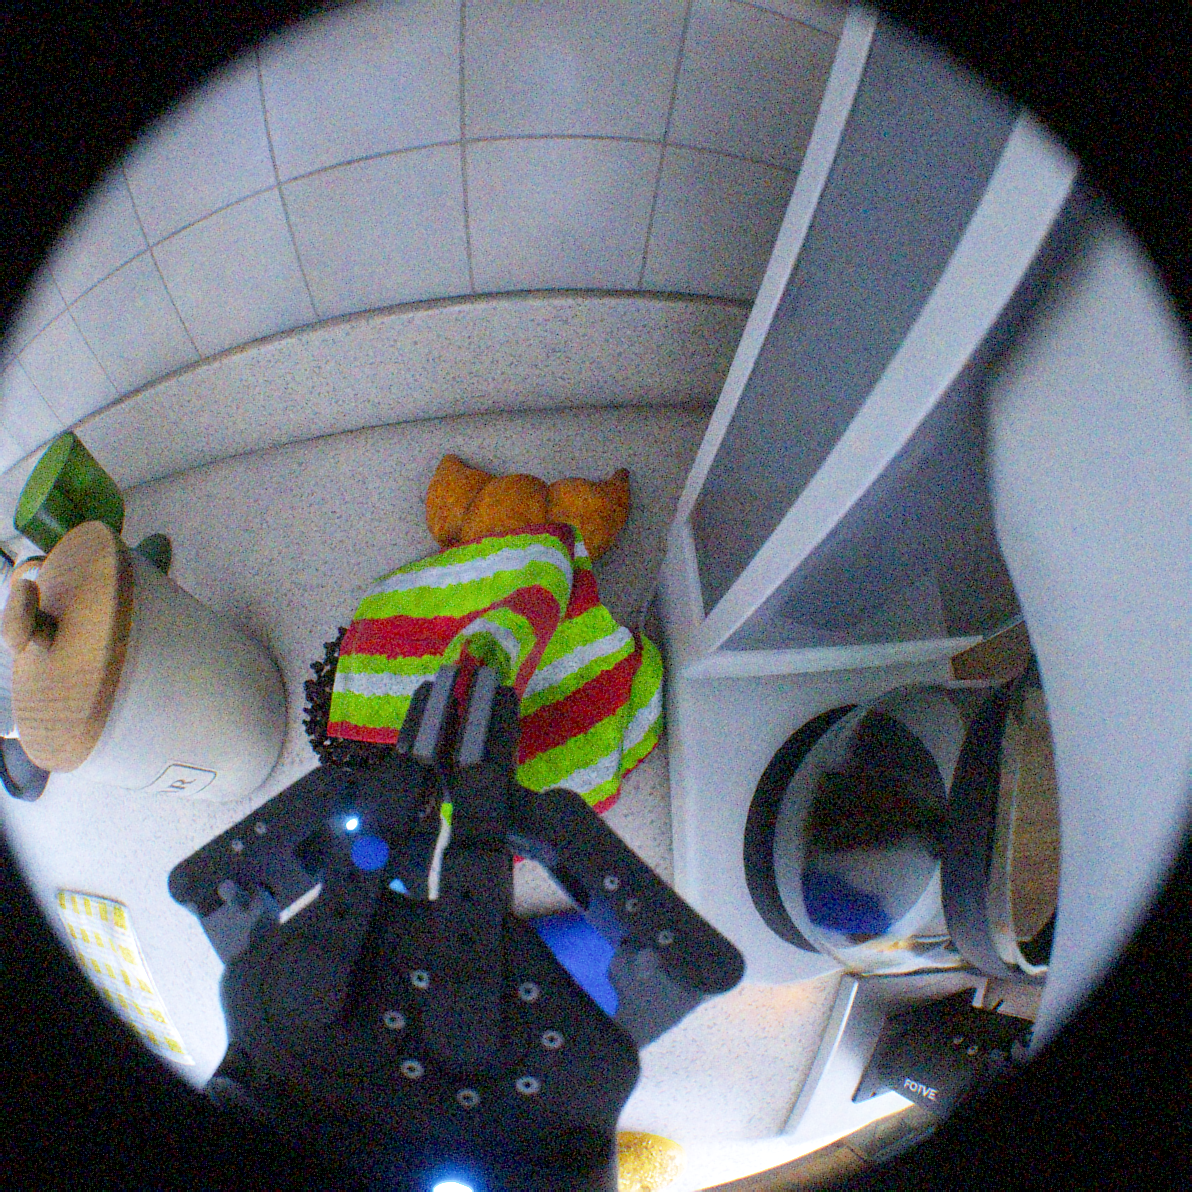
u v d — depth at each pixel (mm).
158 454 261
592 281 251
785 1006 169
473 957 57
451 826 85
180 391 220
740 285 259
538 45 101
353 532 279
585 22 89
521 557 199
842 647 191
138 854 156
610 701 211
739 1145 110
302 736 219
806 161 71
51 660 79
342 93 99
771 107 135
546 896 199
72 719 75
